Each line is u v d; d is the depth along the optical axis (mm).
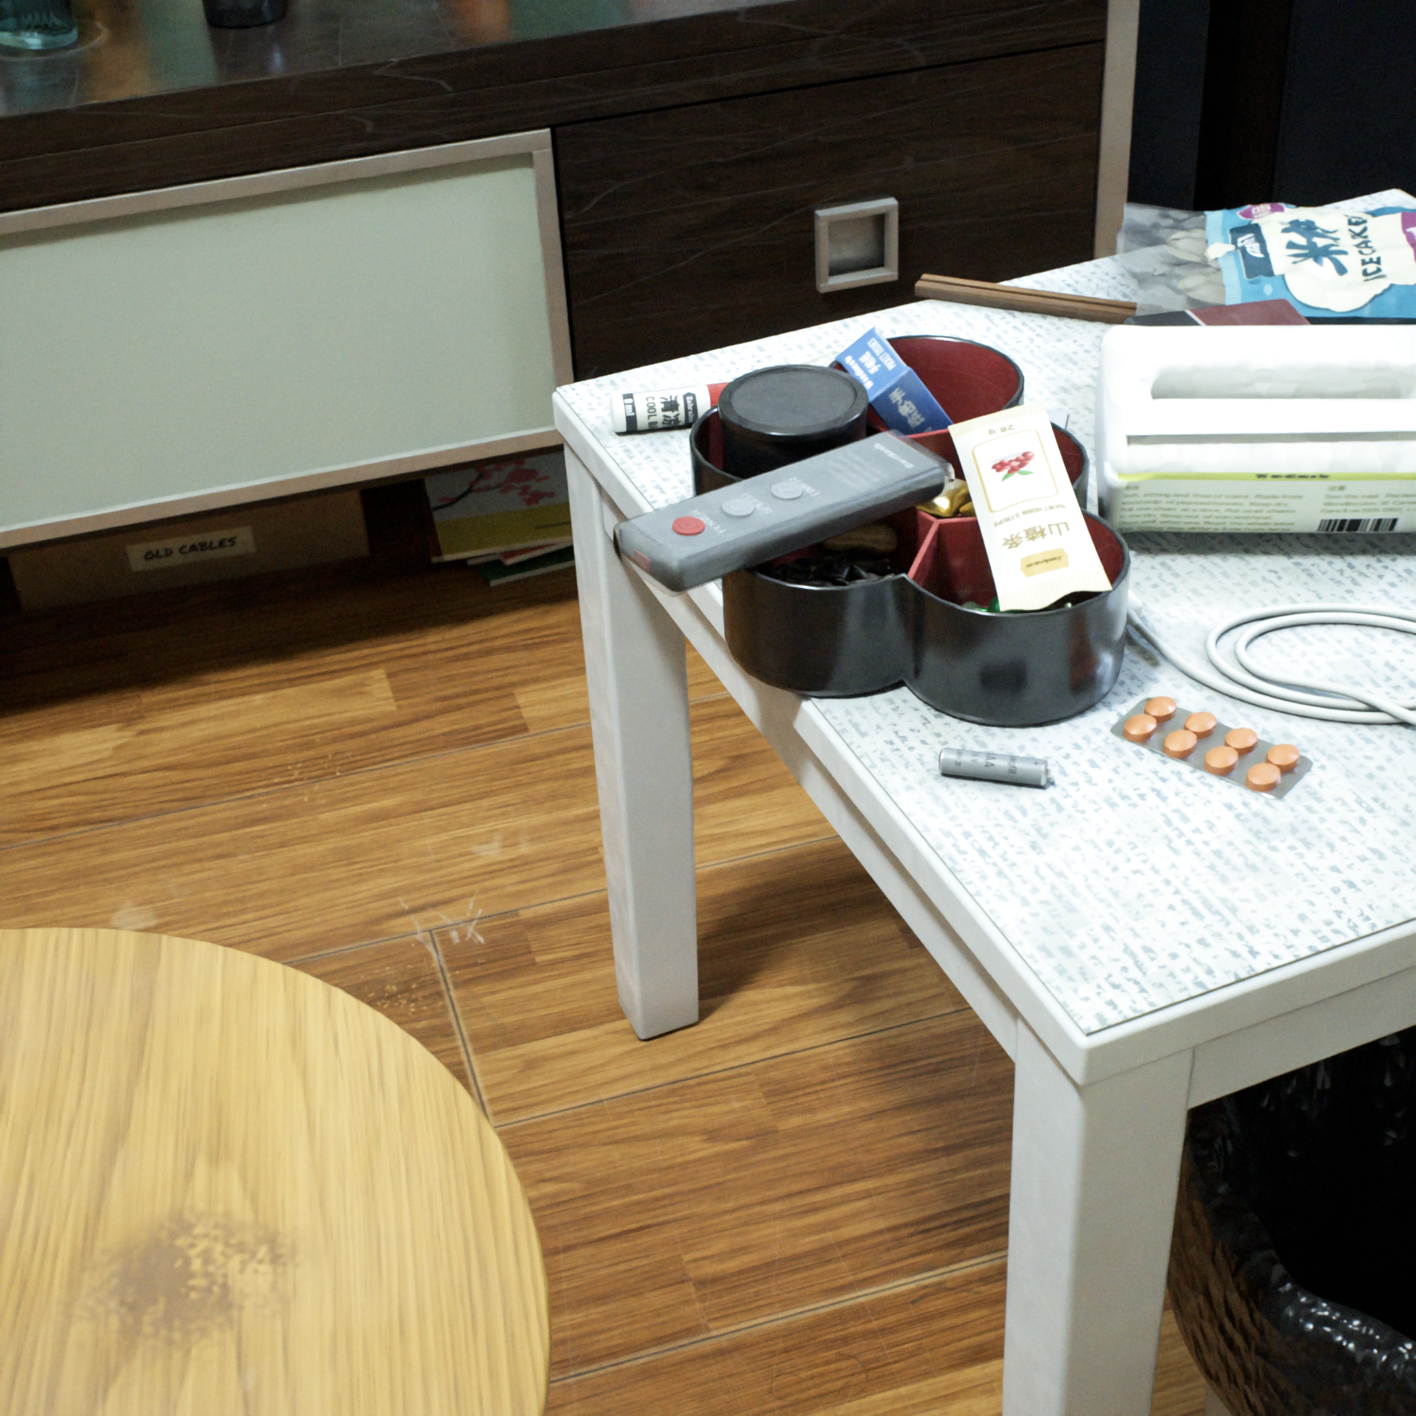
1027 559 907
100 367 1530
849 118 1584
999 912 820
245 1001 800
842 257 1663
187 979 811
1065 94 1624
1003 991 819
